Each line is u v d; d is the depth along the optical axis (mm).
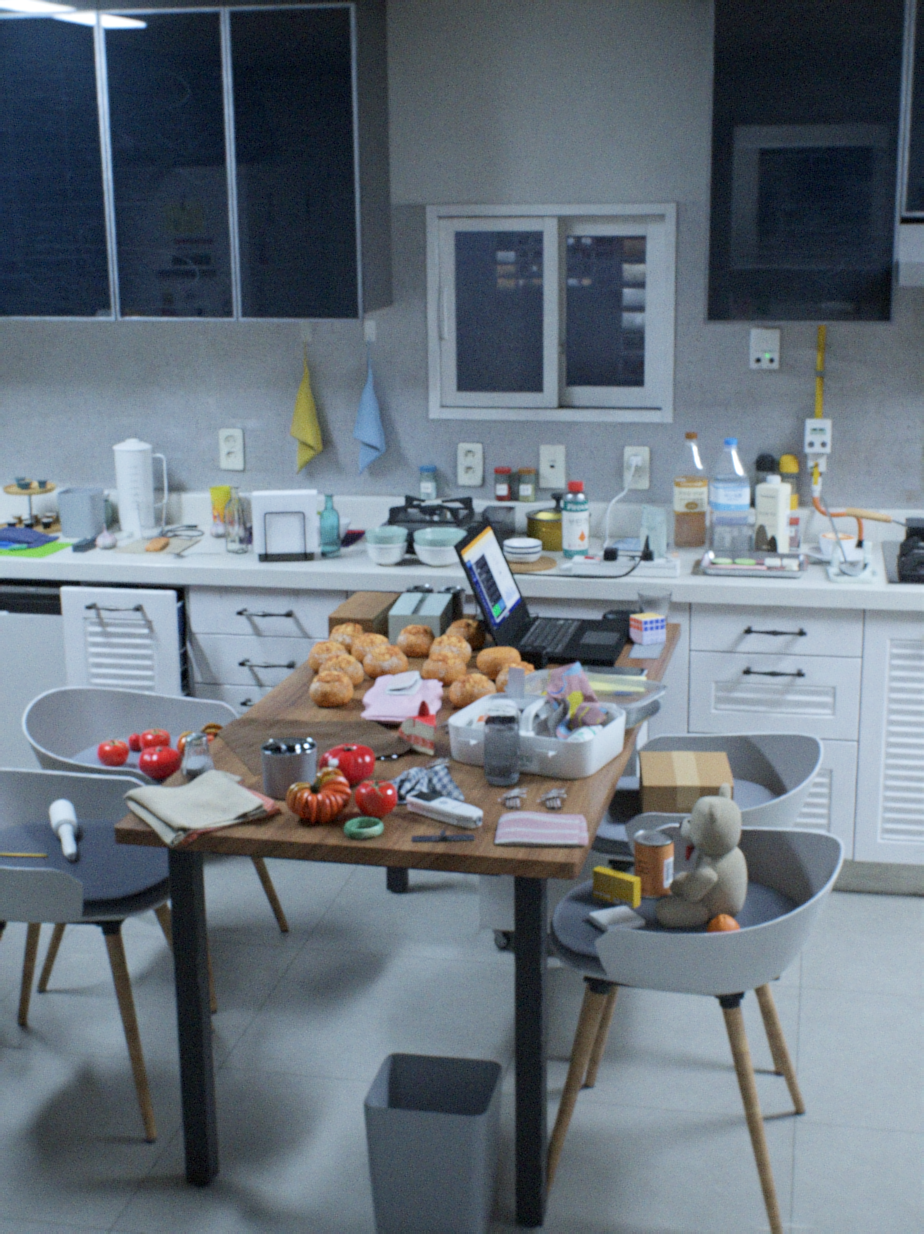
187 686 4854
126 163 4709
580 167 4807
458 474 5072
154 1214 3206
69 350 5232
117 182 4726
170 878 3137
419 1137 3040
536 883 2977
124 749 4078
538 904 2986
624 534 4964
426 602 4310
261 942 4334
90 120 4700
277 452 5178
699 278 4811
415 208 4922
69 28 4651
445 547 4573
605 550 4481
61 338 5228
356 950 4283
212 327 5125
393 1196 3086
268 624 4694
